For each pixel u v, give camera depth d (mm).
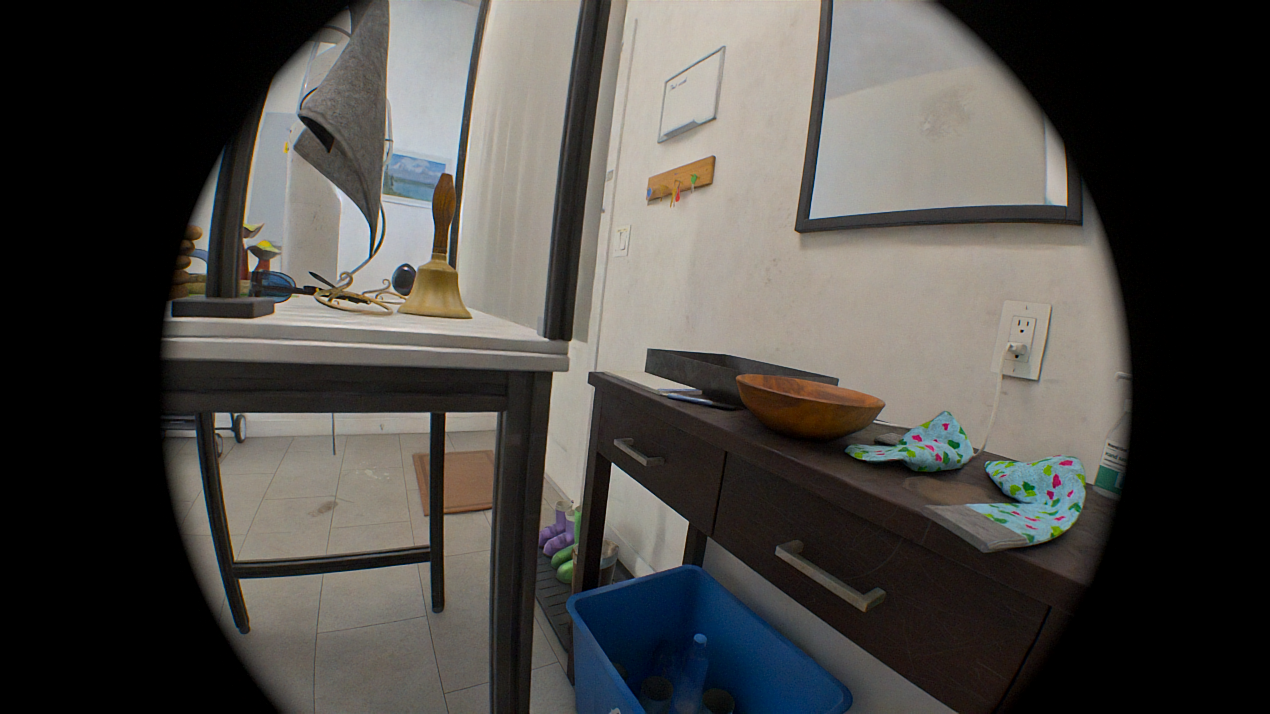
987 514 328
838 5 796
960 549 314
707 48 1189
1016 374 584
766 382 657
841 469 439
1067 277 521
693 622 1083
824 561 437
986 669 295
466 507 1817
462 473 2168
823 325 886
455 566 1419
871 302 795
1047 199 525
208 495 825
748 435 532
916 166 697
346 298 434
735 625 963
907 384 737
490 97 803
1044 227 543
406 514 1698
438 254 456
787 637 946
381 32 384
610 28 325
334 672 899
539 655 1094
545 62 487
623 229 1595
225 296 242
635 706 660
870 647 387
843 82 808
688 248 1272
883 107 740
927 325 706
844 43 797
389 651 1008
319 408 272
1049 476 360
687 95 1261
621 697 716
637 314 1516
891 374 762
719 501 576
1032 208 539
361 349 271
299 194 630
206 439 807
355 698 845
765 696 868
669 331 1351
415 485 1968
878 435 629
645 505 1462
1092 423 495
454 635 1112
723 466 571
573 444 1998
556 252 325
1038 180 532
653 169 1435
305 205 637
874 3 724
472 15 2282
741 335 1086
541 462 367
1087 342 501
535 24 567
